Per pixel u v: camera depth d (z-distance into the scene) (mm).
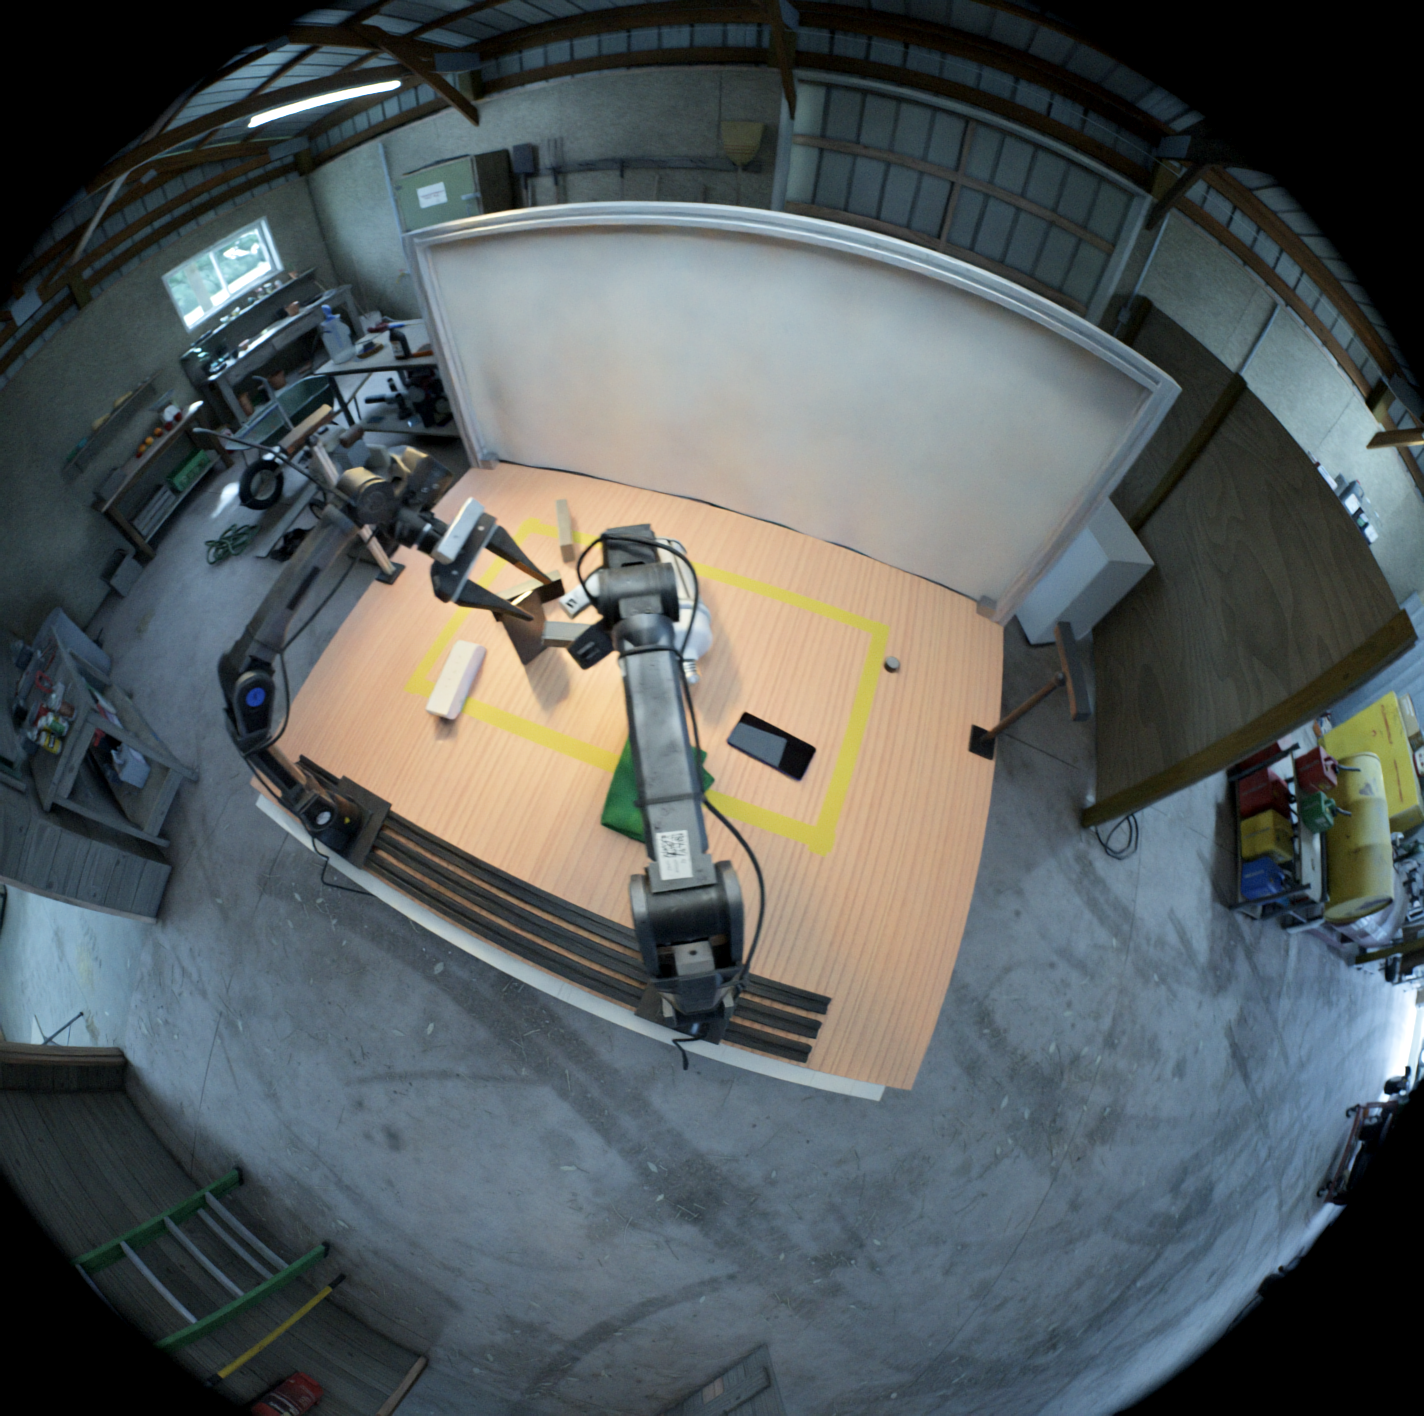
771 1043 676
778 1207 1193
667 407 921
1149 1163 1012
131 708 1702
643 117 1484
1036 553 835
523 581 1043
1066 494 702
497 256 639
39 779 849
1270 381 1000
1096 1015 1413
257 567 2315
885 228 2008
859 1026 705
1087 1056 1341
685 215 493
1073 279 1647
